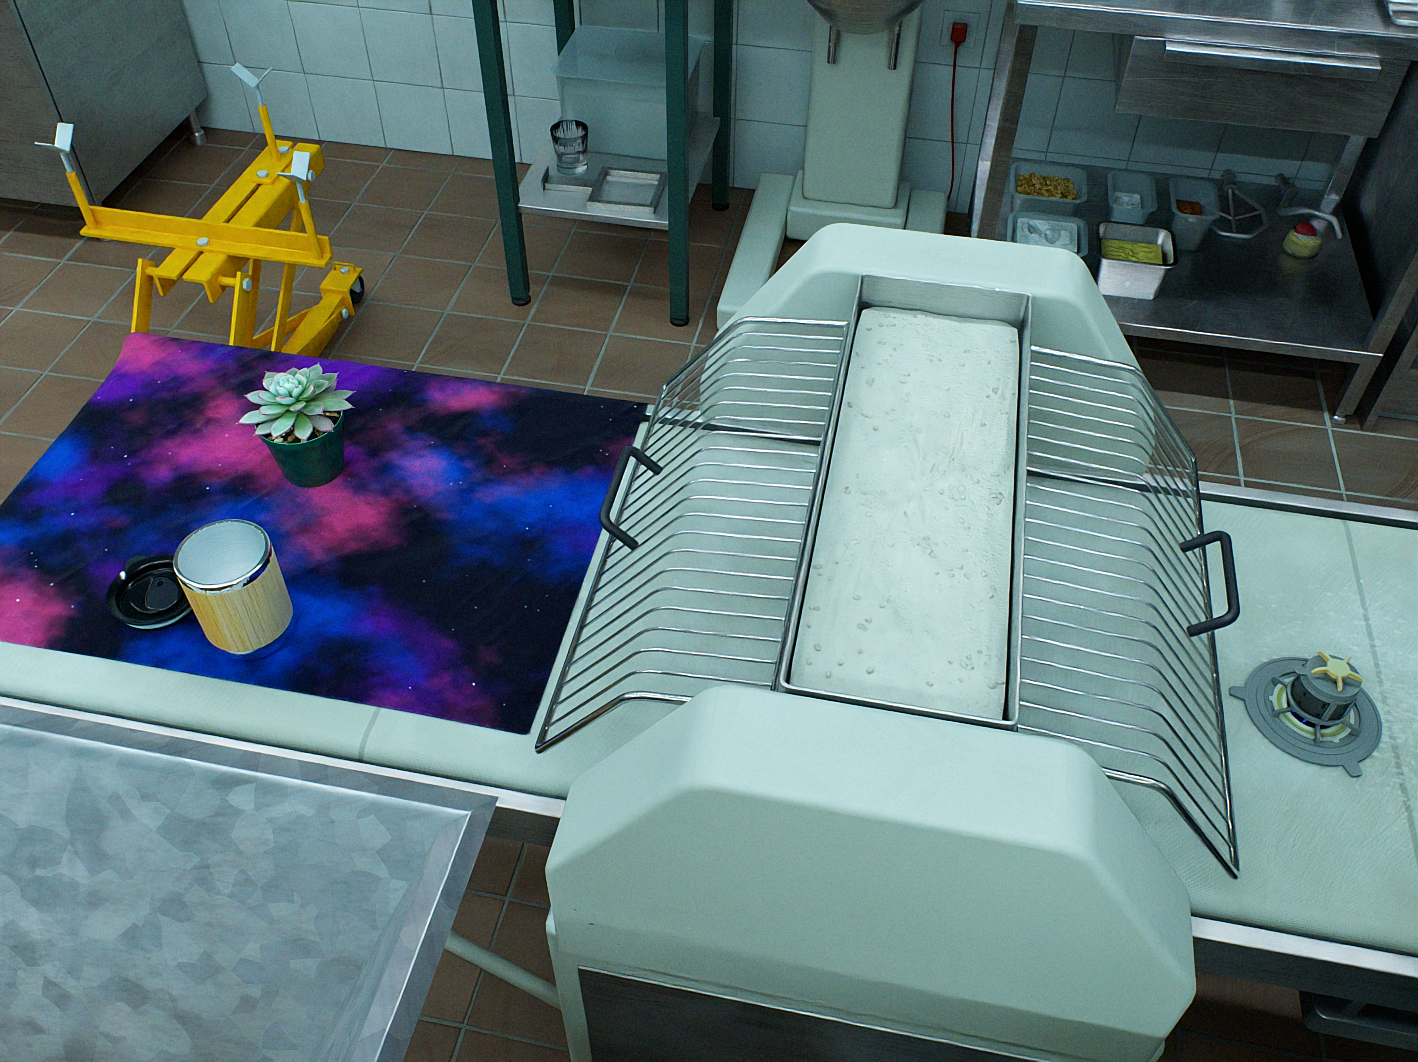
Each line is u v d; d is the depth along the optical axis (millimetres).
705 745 845
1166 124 3028
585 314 2994
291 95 3469
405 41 3279
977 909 867
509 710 1124
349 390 1433
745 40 3090
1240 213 2955
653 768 885
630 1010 1169
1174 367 2866
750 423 1405
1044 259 1244
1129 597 1017
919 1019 1015
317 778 394
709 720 861
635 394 2790
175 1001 428
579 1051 1284
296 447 1262
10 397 2767
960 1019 1000
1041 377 1278
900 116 2911
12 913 428
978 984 949
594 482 1330
